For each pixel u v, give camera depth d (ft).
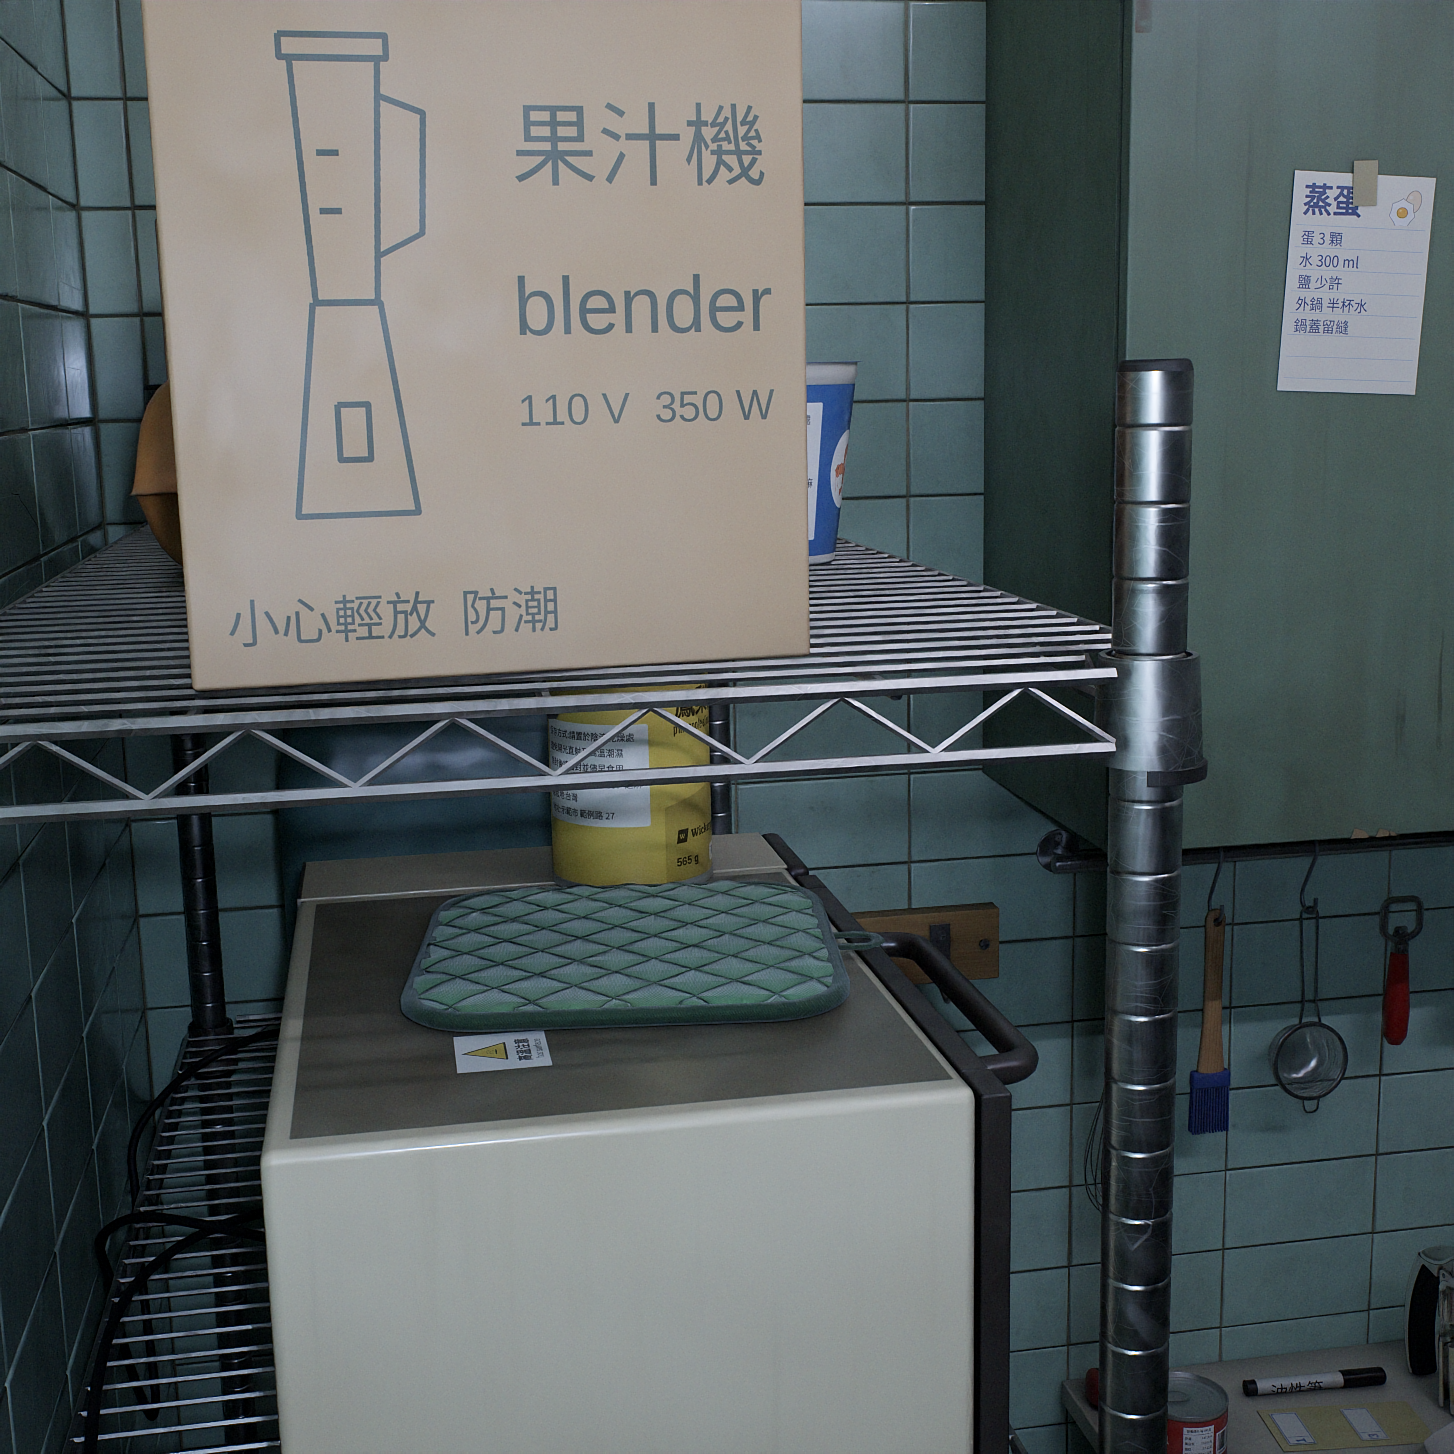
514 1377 2.174
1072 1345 5.726
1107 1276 2.207
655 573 2.076
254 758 4.950
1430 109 4.188
